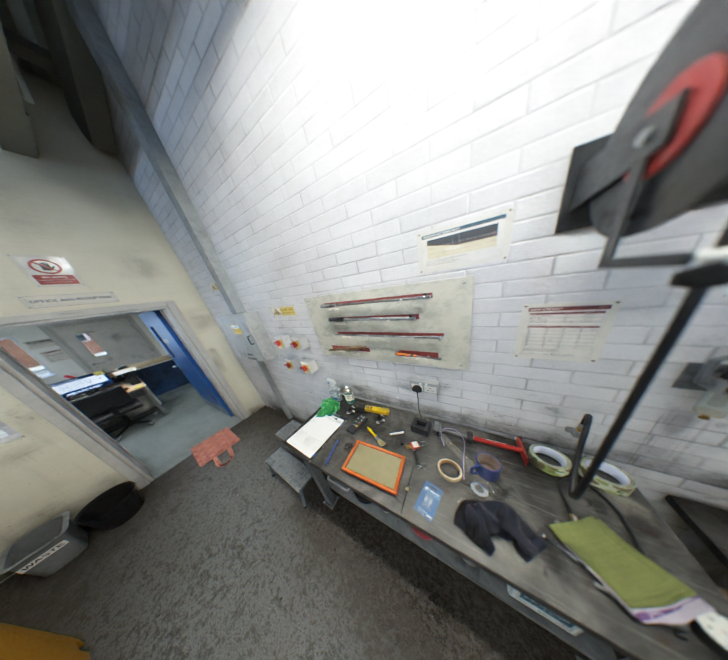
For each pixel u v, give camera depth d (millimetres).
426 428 906
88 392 2401
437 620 785
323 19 528
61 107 1237
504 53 412
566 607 414
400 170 603
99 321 3423
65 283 1267
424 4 434
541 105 420
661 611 380
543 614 668
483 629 751
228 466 1693
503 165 489
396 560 971
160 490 1557
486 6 397
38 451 1203
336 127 635
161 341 2336
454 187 557
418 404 1018
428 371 924
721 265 217
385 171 624
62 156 1245
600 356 572
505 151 476
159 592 982
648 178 282
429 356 859
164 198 1390
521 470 701
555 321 585
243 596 927
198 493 1484
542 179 468
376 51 507
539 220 503
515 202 509
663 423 572
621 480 617
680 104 230
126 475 1517
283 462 1438
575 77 385
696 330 459
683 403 530
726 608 387
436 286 700
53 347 3044
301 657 749
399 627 782
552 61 389
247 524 1227
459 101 476
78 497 1336
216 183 1046
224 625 851
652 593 402
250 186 936
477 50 427
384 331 924
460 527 566
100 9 887
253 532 1179
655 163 266
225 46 689
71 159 1274
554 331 598
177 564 1081
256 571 1006
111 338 3547
